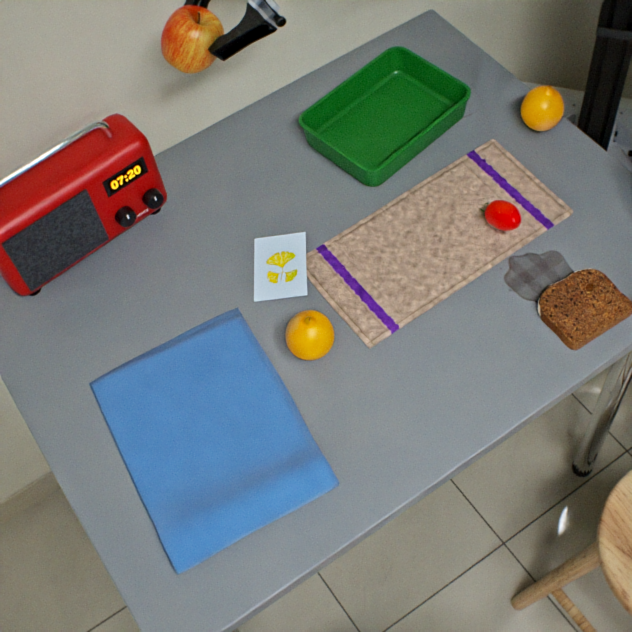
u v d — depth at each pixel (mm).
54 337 1215
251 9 1064
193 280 1248
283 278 1232
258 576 1017
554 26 1774
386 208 1285
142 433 1119
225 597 1006
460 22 1595
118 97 1267
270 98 1430
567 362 1134
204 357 1170
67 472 1105
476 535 1764
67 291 1255
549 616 1669
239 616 994
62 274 1272
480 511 1790
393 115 1384
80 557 1800
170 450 1104
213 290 1236
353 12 1422
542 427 1878
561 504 1784
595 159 1311
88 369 1183
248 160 1362
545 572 1714
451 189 1295
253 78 1396
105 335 1210
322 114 1366
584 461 1751
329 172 1336
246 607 999
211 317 1213
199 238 1287
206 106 1379
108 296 1245
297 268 1237
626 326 1156
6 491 1785
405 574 1733
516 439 1868
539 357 1141
